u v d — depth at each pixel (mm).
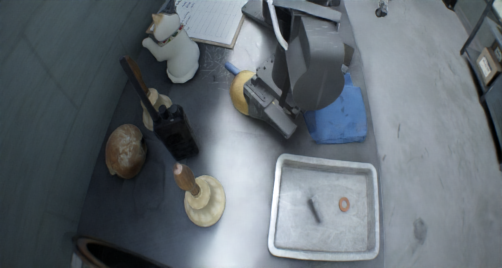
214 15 610
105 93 496
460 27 1613
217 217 332
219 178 375
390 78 1243
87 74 420
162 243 312
